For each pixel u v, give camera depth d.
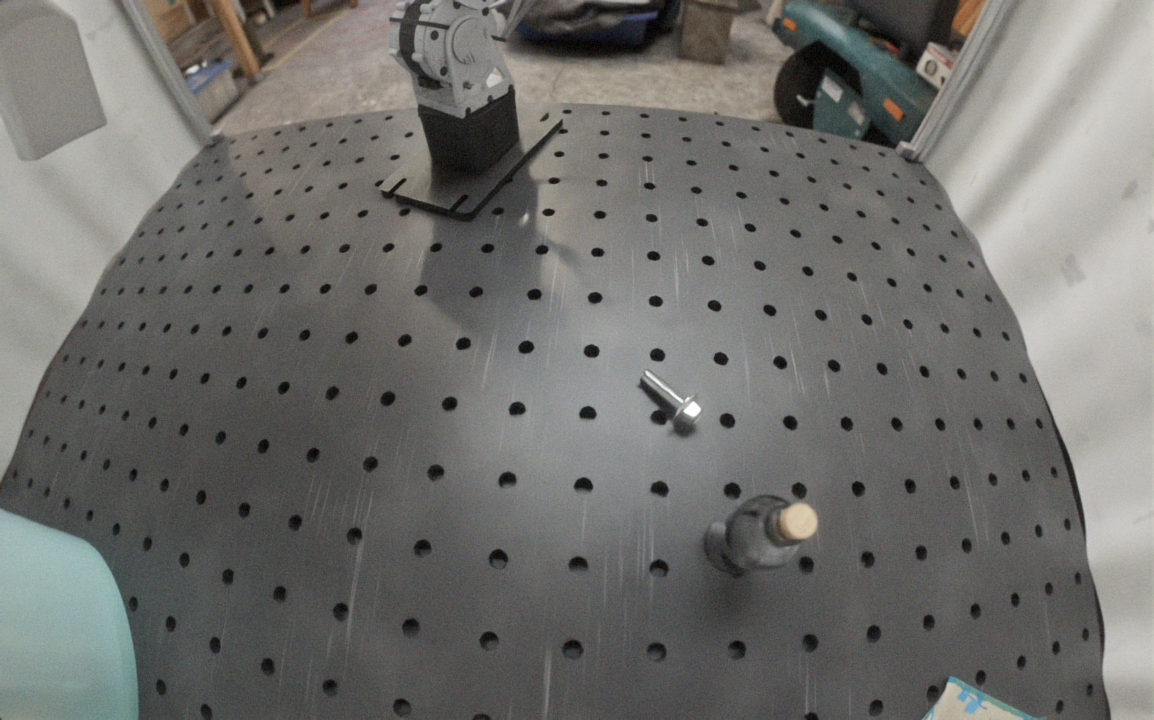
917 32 0.833
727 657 0.217
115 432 0.273
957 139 0.424
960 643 0.205
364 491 0.266
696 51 2.133
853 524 0.256
